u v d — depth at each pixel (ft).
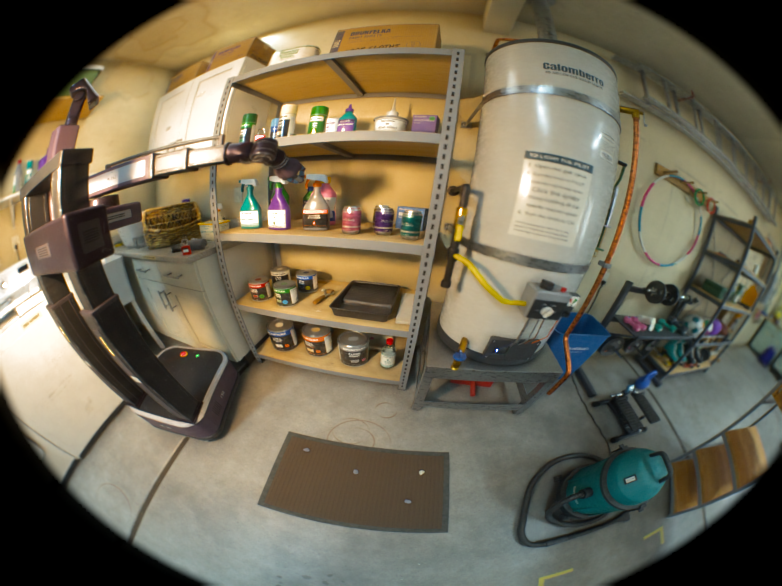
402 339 4.875
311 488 1.751
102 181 0.747
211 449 1.867
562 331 4.411
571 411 3.259
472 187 2.303
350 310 3.092
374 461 2.368
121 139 1.566
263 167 3.299
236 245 3.148
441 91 2.284
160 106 1.457
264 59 1.628
